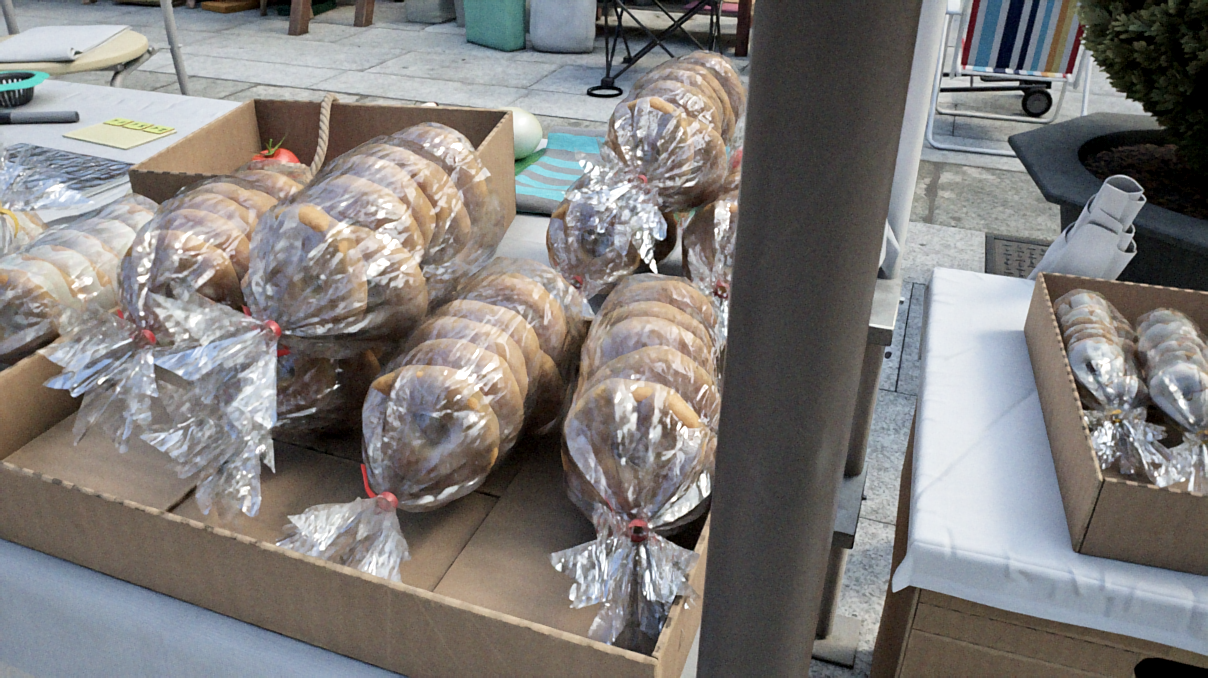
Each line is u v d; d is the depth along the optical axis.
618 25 4.483
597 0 5.203
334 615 0.441
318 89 4.299
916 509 0.738
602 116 3.934
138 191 0.754
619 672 0.388
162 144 1.154
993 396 0.879
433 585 0.493
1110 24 1.867
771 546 0.227
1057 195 1.876
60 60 1.623
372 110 0.921
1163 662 0.986
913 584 0.722
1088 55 3.518
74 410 0.624
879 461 1.848
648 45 4.723
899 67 0.175
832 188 0.183
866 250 0.192
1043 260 1.110
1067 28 3.340
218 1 6.050
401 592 0.415
